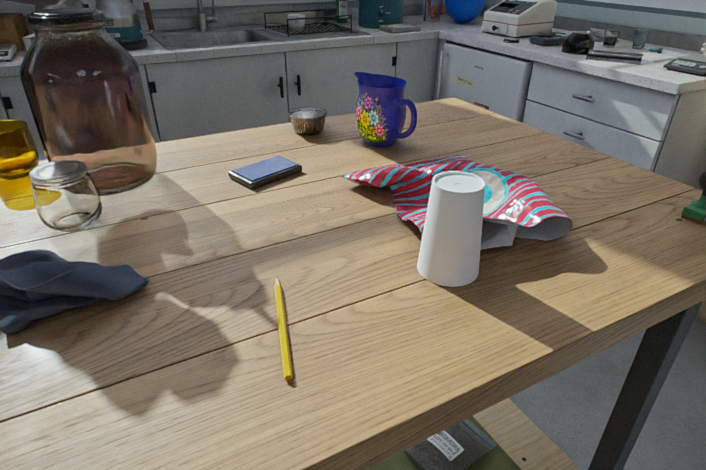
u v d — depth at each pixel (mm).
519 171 866
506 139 1009
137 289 551
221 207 741
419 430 426
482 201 536
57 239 658
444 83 2510
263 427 403
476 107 1210
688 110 1626
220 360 467
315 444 389
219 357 471
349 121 1108
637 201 765
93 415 412
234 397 429
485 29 2384
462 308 537
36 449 384
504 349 482
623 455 968
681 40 2031
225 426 403
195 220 705
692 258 625
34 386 439
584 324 515
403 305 540
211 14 2476
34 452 382
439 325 512
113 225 691
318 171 861
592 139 1858
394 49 2405
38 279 524
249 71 2117
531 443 1113
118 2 1883
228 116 2163
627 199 771
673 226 697
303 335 498
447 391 436
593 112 1827
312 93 2304
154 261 613
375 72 2413
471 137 1019
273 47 2096
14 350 477
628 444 950
